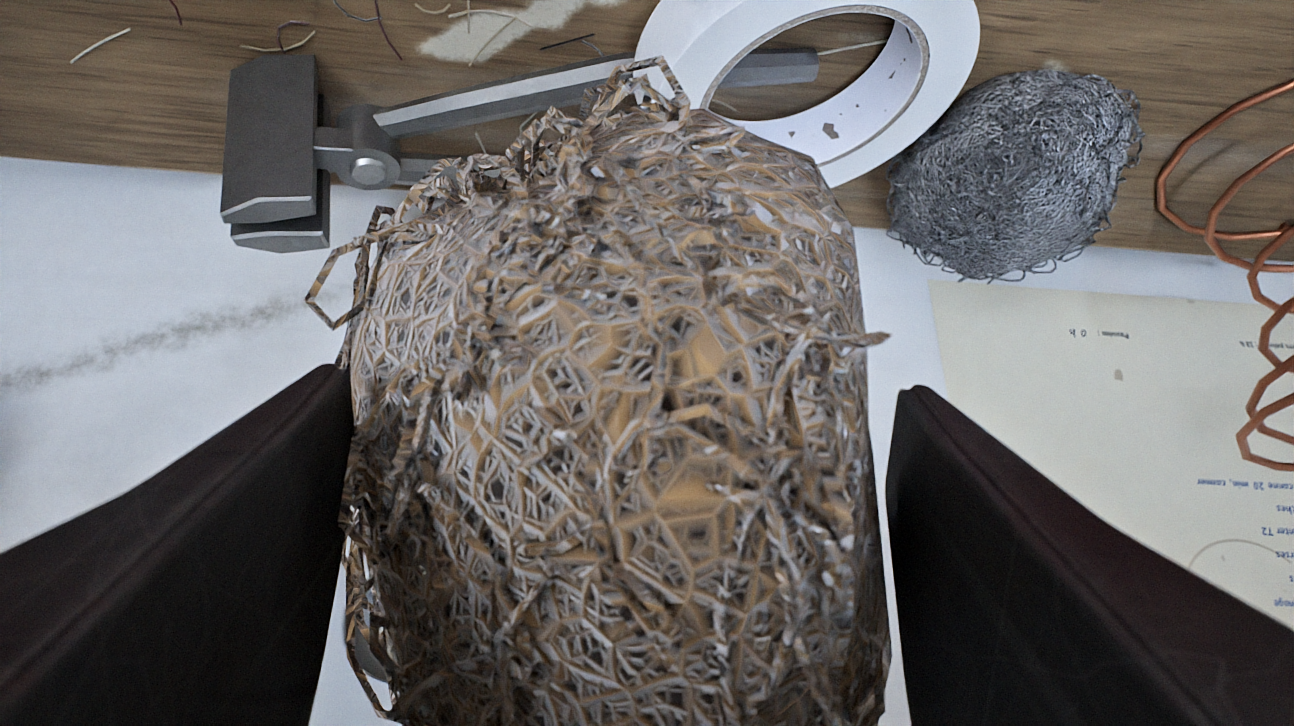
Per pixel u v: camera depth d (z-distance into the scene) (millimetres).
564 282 77
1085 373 450
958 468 74
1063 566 59
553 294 73
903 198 378
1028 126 345
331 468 85
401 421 90
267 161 328
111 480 370
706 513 67
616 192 84
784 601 66
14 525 358
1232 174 412
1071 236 380
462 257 89
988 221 365
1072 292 473
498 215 90
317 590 83
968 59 322
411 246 98
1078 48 350
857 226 448
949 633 75
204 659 63
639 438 69
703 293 75
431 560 84
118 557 56
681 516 68
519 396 76
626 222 81
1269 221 442
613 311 75
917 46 316
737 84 345
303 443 78
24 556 55
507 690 76
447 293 88
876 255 470
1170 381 454
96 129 393
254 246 342
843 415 77
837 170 364
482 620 79
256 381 398
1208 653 50
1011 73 362
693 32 287
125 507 61
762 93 372
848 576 69
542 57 356
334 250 100
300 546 78
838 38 347
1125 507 418
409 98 376
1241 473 434
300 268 427
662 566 69
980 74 362
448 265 90
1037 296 469
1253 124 385
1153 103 375
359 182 352
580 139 91
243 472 68
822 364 76
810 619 71
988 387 440
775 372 72
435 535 84
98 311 405
